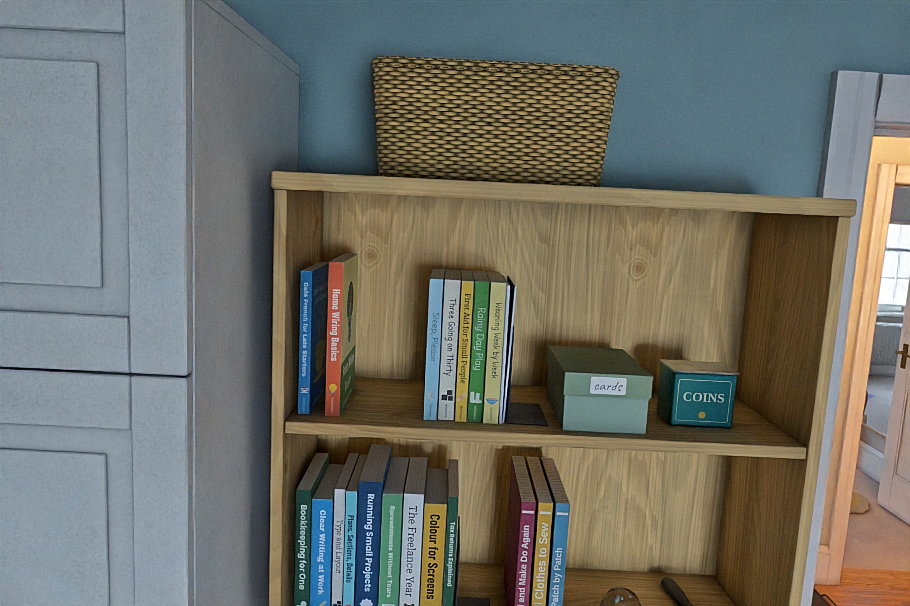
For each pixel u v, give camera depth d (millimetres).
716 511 1317
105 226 747
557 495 1083
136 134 726
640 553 1330
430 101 985
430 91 982
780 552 1084
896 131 1287
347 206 1244
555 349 1180
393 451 1308
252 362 1014
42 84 722
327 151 1262
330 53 1238
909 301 4317
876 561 3784
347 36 1234
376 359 1283
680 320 1266
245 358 978
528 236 1248
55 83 721
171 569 794
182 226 739
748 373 1231
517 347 1277
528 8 1223
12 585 801
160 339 756
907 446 4293
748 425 1110
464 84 980
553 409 1137
